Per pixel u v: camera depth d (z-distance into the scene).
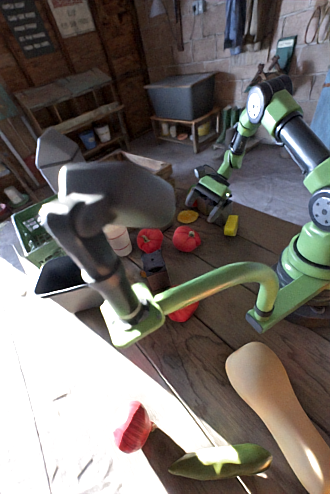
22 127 2.915
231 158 0.603
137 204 0.152
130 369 0.512
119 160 1.049
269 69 2.213
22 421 1.206
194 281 0.250
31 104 2.624
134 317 0.225
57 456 1.073
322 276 0.404
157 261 0.585
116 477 0.979
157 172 0.811
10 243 2.455
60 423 1.158
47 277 0.607
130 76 3.485
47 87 2.811
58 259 0.627
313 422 0.393
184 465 0.369
